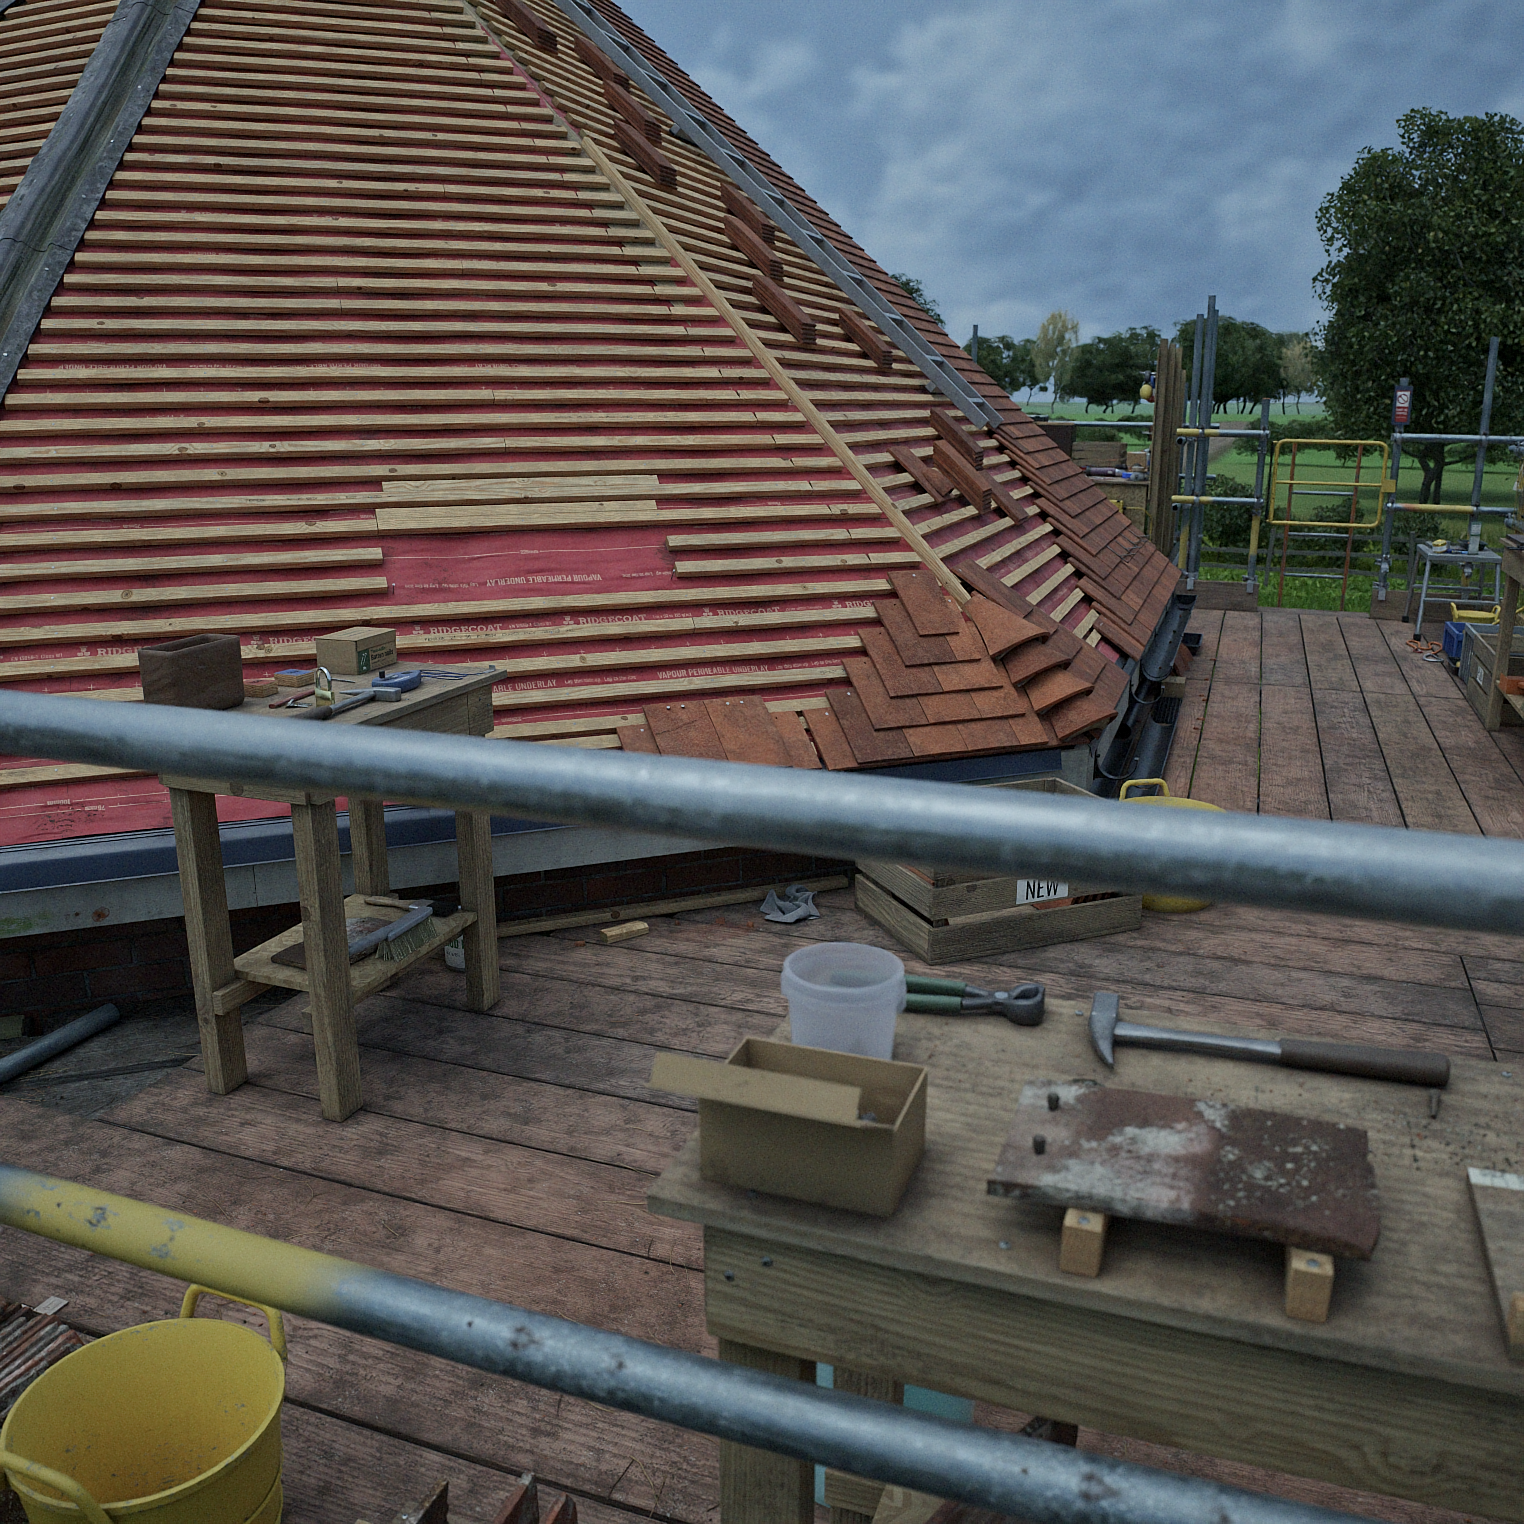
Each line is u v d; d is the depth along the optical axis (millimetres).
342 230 4193
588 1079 2653
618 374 4129
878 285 6983
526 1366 922
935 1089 1124
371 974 2561
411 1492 1626
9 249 3745
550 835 3244
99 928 3110
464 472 3739
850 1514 1441
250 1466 1401
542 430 3949
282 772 866
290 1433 1718
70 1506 1297
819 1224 937
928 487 4606
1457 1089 1116
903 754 3540
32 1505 1325
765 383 4327
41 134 4259
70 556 3280
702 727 3433
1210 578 29847
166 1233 1039
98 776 2963
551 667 3451
